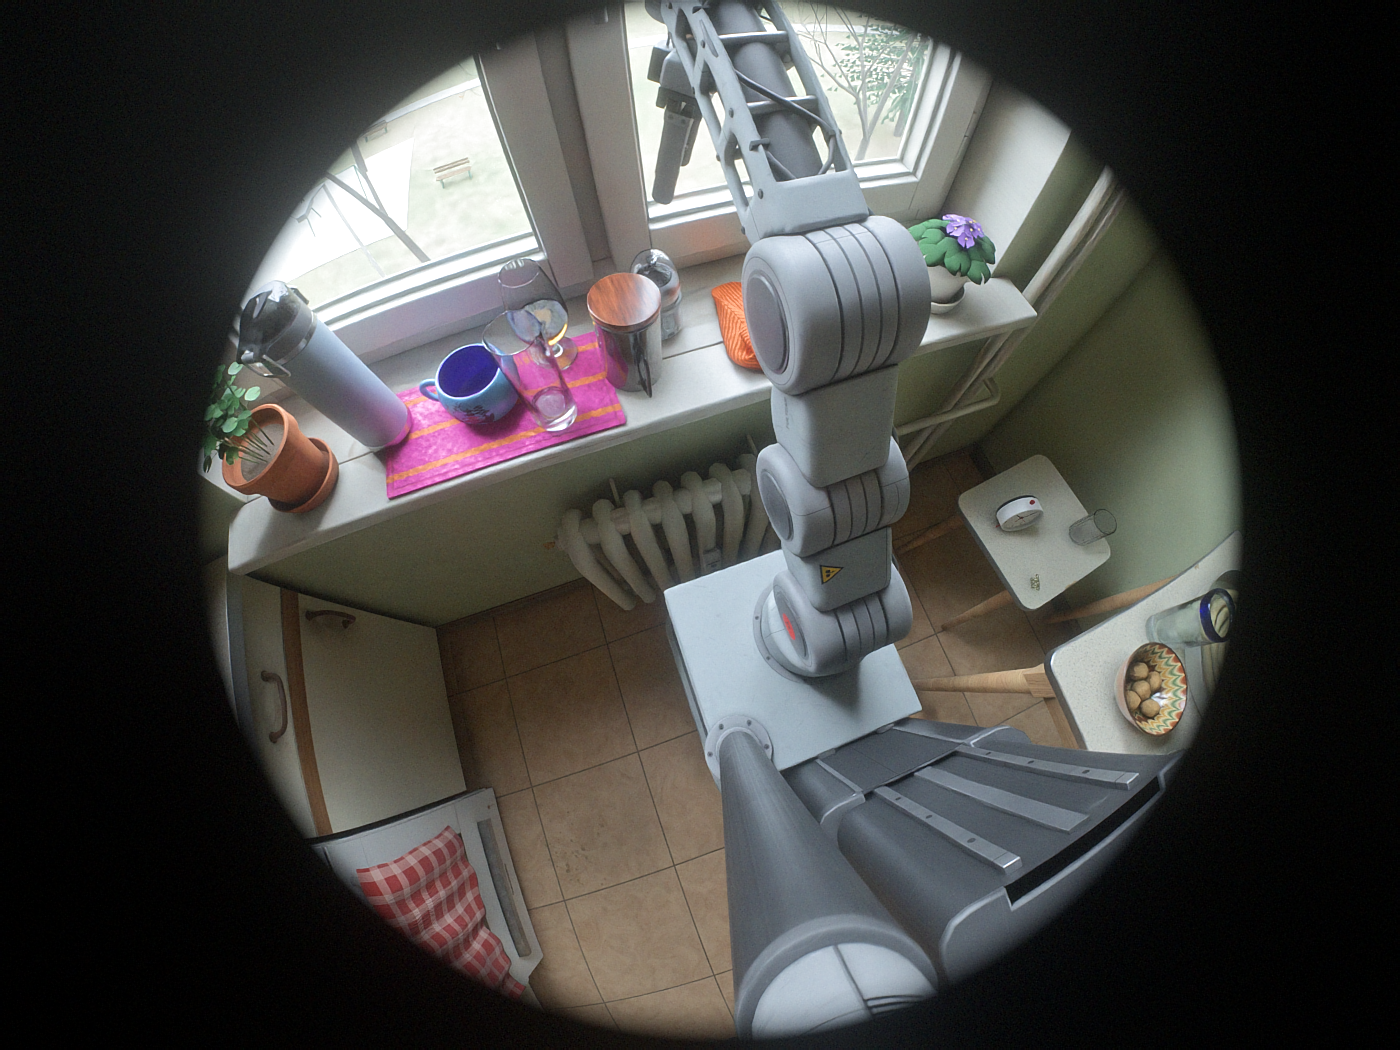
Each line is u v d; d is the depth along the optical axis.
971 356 0.974
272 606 0.737
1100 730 0.639
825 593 0.414
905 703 0.615
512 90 0.391
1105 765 0.254
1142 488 1.037
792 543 0.393
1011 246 0.666
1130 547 1.119
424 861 0.716
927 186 0.679
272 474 0.474
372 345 0.599
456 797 1.151
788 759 0.590
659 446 0.870
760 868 0.148
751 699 0.617
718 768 0.580
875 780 0.419
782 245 0.249
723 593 0.668
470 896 0.808
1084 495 1.227
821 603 0.423
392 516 0.588
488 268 0.584
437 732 1.138
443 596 1.168
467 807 1.040
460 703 1.339
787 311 0.254
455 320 0.623
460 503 0.803
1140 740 0.630
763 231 0.275
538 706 1.342
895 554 1.520
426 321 0.604
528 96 0.403
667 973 1.086
